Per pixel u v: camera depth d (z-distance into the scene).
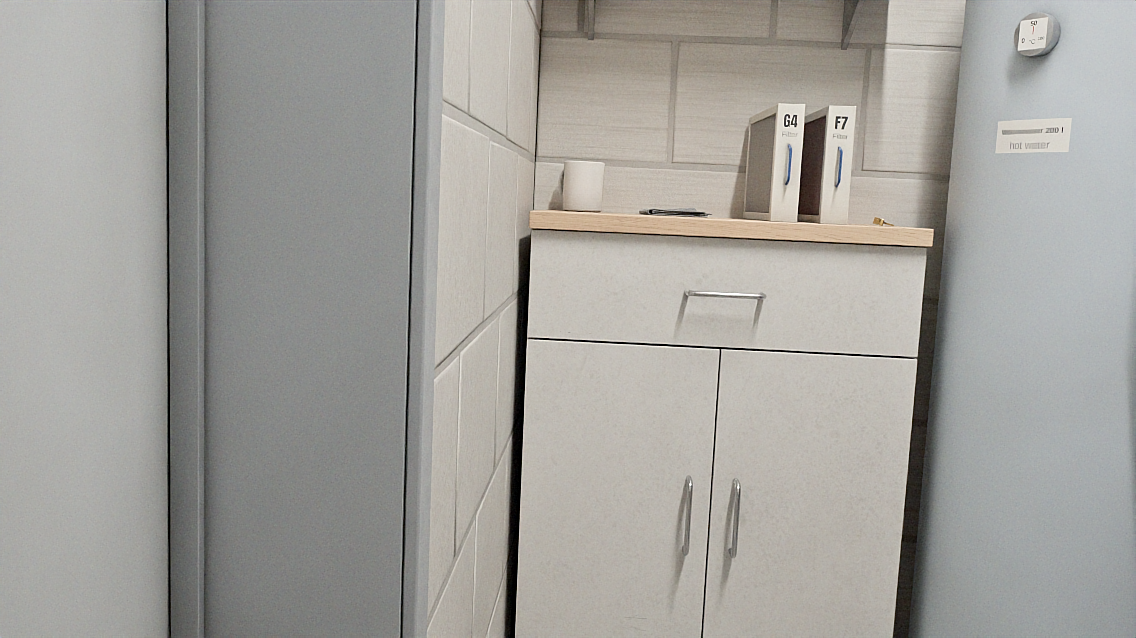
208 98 0.754
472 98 1.063
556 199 1.962
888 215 1.934
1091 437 1.441
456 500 1.099
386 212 0.758
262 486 0.789
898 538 1.698
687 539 1.674
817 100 1.916
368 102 0.748
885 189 1.929
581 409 1.698
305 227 0.762
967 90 1.616
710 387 1.683
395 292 0.765
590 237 1.662
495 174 1.311
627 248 1.661
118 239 0.683
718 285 1.661
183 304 0.762
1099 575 1.452
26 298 0.578
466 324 1.104
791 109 1.633
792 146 1.640
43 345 0.598
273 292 0.769
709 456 1.697
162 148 0.743
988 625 1.558
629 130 1.939
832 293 1.654
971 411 1.581
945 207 1.927
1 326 0.556
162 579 0.780
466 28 1.002
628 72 1.926
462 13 0.972
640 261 1.663
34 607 0.603
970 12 1.625
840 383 1.671
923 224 1.933
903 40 1.893
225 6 0.745
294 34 0.745
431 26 0.743
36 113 0.579
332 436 0.781
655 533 1.718
